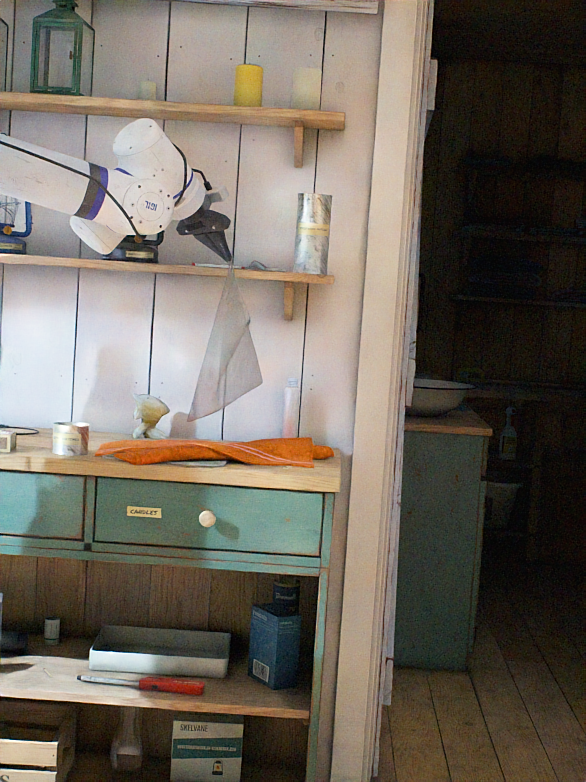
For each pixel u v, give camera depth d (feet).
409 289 10.265
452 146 20.387
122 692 8.852
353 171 9.781
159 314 9.927
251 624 9.352
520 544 20.746
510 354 20.648
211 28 9.722
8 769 9.108
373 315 9.818
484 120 20.335
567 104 20.272
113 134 9.817
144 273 9.902
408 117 9.680
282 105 9.757
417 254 11.274
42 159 7.245
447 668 13.841
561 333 20.591
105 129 9.815
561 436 20.737
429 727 12.033
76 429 8.674
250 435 9.989
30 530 8.603
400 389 10.339
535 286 20.537
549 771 11.122
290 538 8.548
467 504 13.677
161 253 9.885
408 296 10.270
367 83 9.720
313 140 9.773
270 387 9.950
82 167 7.465
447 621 13.796
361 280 9.852
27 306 9.958
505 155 20.374
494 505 19.601
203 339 9.933
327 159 9.780
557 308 20.558
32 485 8.576
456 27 17.880
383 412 9.881
